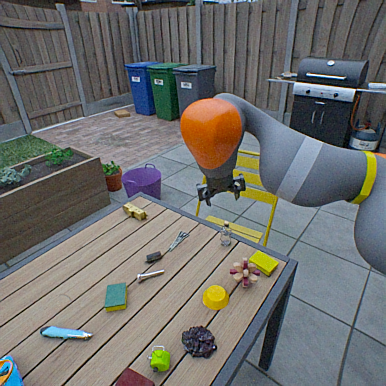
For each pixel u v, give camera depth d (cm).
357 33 316.9
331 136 310.1
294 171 48.2
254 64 414.4
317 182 47.4
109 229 109.4
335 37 331.6
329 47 343.3
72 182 216.6
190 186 278.5
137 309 77.7
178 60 501.9
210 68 413.9
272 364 129.4
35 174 214.6
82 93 492.8
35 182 193.2
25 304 79.6
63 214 219.3
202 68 403.4
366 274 174.2
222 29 421.5
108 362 65.1
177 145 378.4
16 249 196.6
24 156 361.1
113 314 76.4
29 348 68.5
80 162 220.0
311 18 338.8
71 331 70.1
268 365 123.2
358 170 47.4
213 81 433.6
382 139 348.3
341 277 173.2
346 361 129.8
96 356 66.3
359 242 47.3
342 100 286.8
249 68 425.8
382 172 47.1
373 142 296.5
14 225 190.1
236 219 228.8
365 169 47.5
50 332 69.8
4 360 60.8
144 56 551.3
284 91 401.8
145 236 104.8
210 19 426.4
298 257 189.7
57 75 449.0
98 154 358.2
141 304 79.1
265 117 56.8
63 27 429.1
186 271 89.2
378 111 337.0
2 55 380.9
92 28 468.2
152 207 121.5
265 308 76.7
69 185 215.4
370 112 344.5
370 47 317.5
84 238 104.9
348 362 129.4
